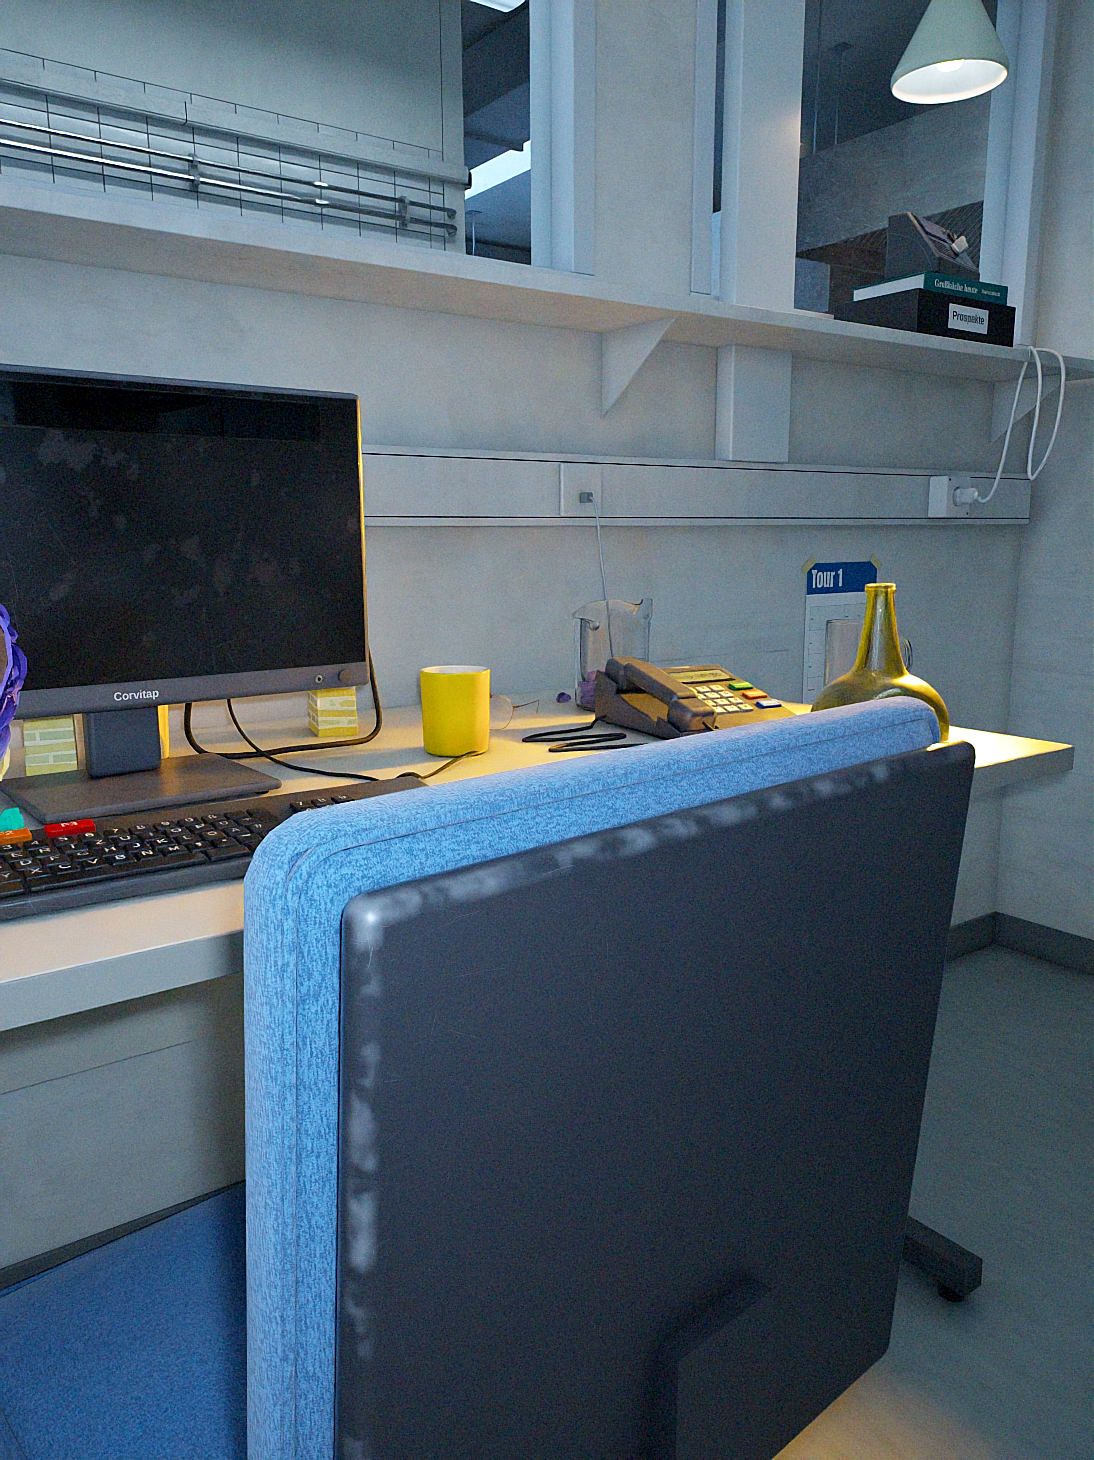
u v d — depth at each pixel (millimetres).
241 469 1076
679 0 1727
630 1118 452
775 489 1958
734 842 460
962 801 595
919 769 556
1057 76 2325
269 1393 397
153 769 1111
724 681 1467
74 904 736
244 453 1075
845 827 518
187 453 1042
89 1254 833
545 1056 408
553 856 393
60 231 1136
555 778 428
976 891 2585
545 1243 432
